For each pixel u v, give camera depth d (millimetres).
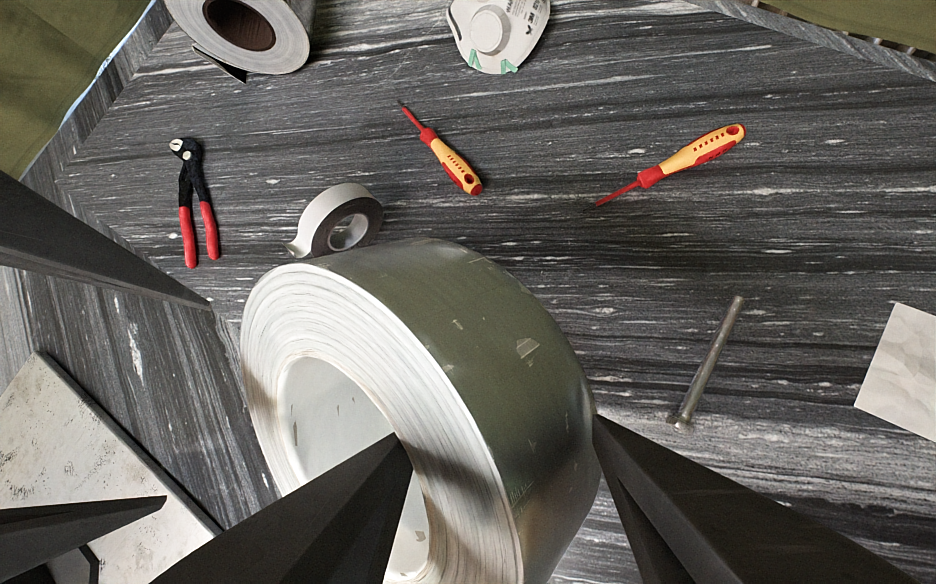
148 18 600
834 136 377
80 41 568
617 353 376
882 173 362
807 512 324
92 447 454
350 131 485
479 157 444
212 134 526
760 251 369
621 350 376
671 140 406
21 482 463
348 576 86
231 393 449
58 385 480
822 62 392
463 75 469
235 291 471
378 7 515
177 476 441
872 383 332
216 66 501
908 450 319
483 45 430
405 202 451
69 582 416
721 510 65
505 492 87
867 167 366
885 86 377
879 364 334
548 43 456
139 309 496
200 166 519
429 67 481
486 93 459
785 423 339
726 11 425
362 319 102
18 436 477
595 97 432
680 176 397
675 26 430
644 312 378
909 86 373
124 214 528
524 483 92
